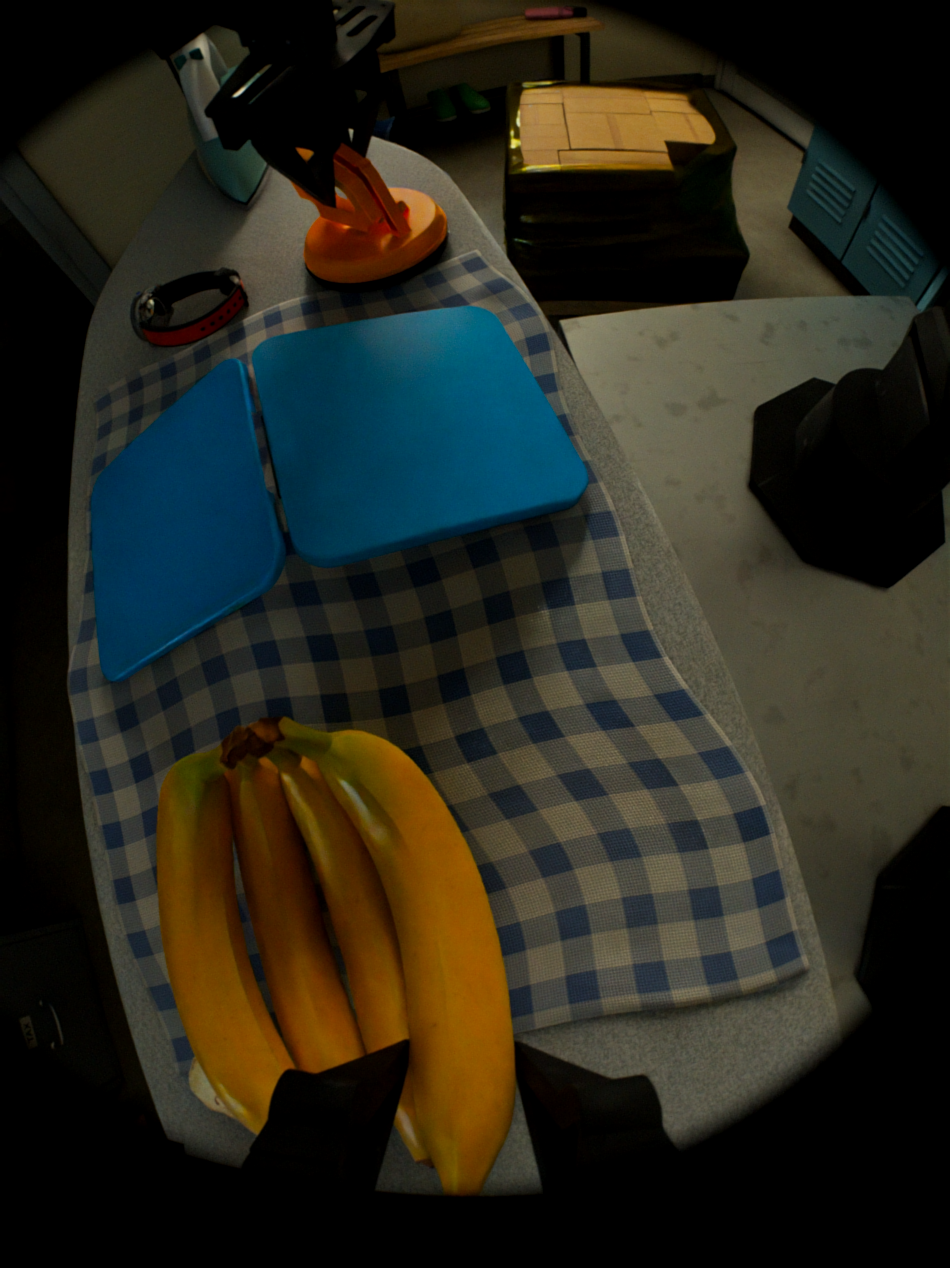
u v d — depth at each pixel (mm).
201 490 270
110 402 368
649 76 1752
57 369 1813
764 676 365
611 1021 191
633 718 233
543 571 263
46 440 1675
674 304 1267
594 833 220
